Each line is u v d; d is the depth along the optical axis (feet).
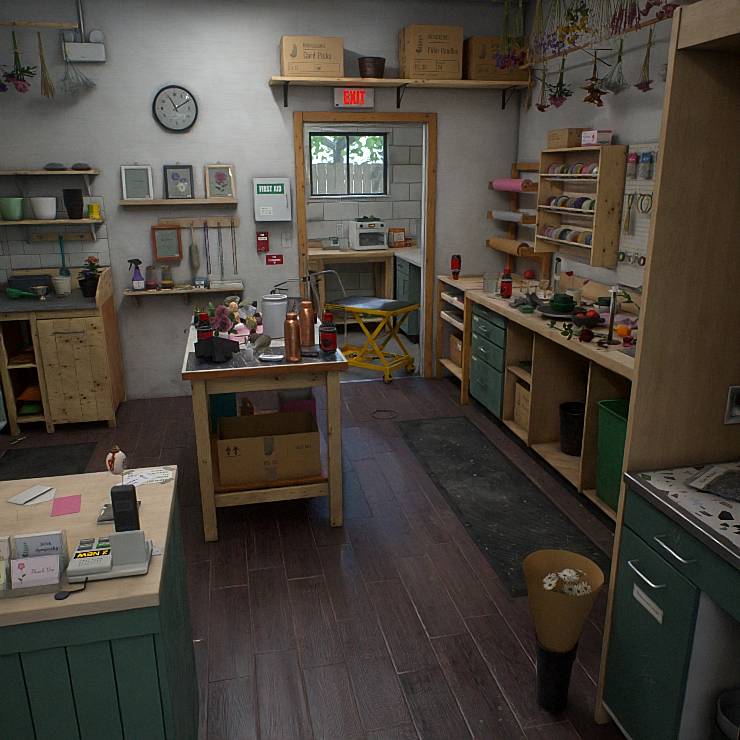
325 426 15.305
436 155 17.121
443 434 14.741
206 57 15.364
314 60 15.007
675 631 5.635
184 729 5.404
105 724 4.587
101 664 4.450
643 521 5.978
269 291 17.199
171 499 5.572
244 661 7.962
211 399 12.567
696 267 5.704
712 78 5.252
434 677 7.684
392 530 10.841
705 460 6.316
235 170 16.191
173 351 17.111
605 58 13.316
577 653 8.045
